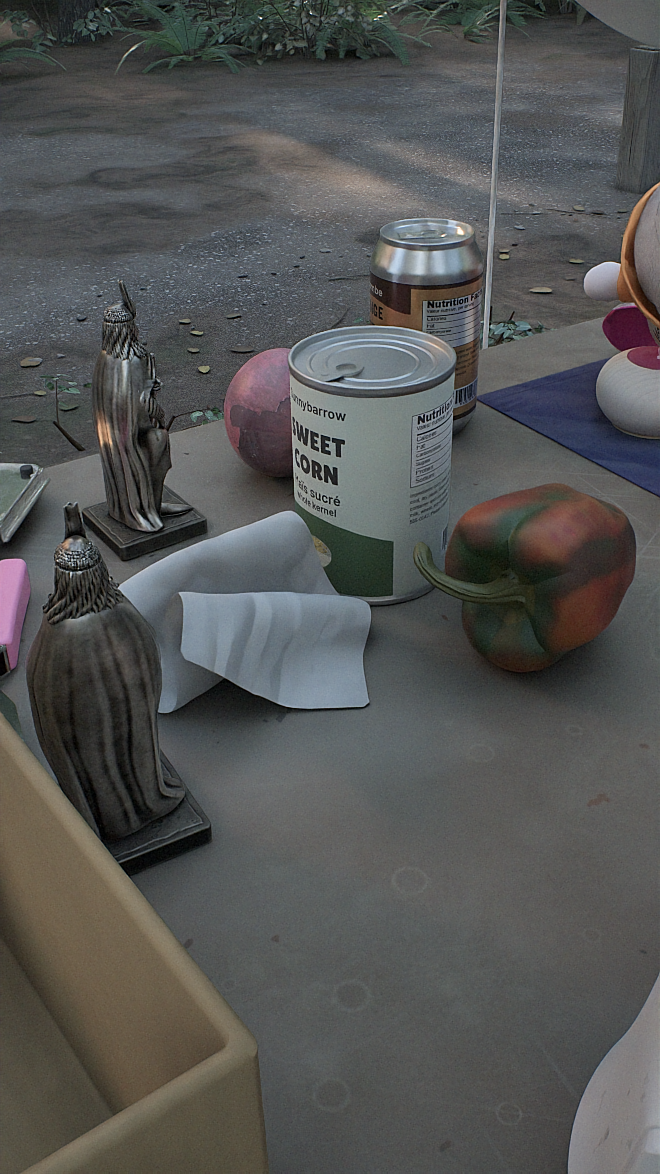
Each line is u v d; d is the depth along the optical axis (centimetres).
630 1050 28.2
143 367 54.6
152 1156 18.8
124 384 54.2
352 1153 31.0
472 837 41.0
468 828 41.4
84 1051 31.7
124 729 37.8
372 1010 34.9
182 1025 21.5
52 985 32.2
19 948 34.8
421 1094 32.5
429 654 50.5
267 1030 34.4
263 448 61.6
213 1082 18.9
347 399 48.1
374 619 52.9
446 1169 30.5
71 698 36.2
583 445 67.6
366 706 47.5
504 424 70.6
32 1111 31.7
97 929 24.7
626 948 36.7
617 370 67.4
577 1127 30.9
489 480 64.3
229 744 45.6
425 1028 34.3
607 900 38.4
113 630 36.1
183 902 38.7
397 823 41.7
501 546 45.9
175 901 38.8
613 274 70.4
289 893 39.0
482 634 48.4
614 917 37.8
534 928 37.5
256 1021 34.7
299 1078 33.0
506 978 35.8
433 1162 30.7
